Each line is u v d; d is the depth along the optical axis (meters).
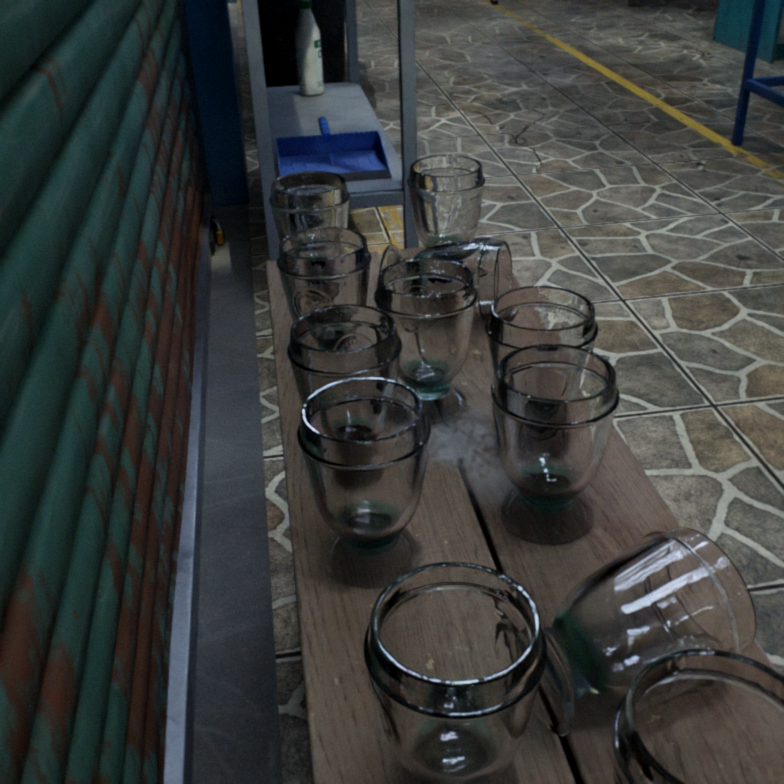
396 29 4.951
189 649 1.120
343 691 0.572
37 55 0.737
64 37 0.887
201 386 1.661
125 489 0.907
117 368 0.941
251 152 3.083
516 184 2.718
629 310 1.987
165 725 1.019
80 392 0.759
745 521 1.375
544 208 2.538
